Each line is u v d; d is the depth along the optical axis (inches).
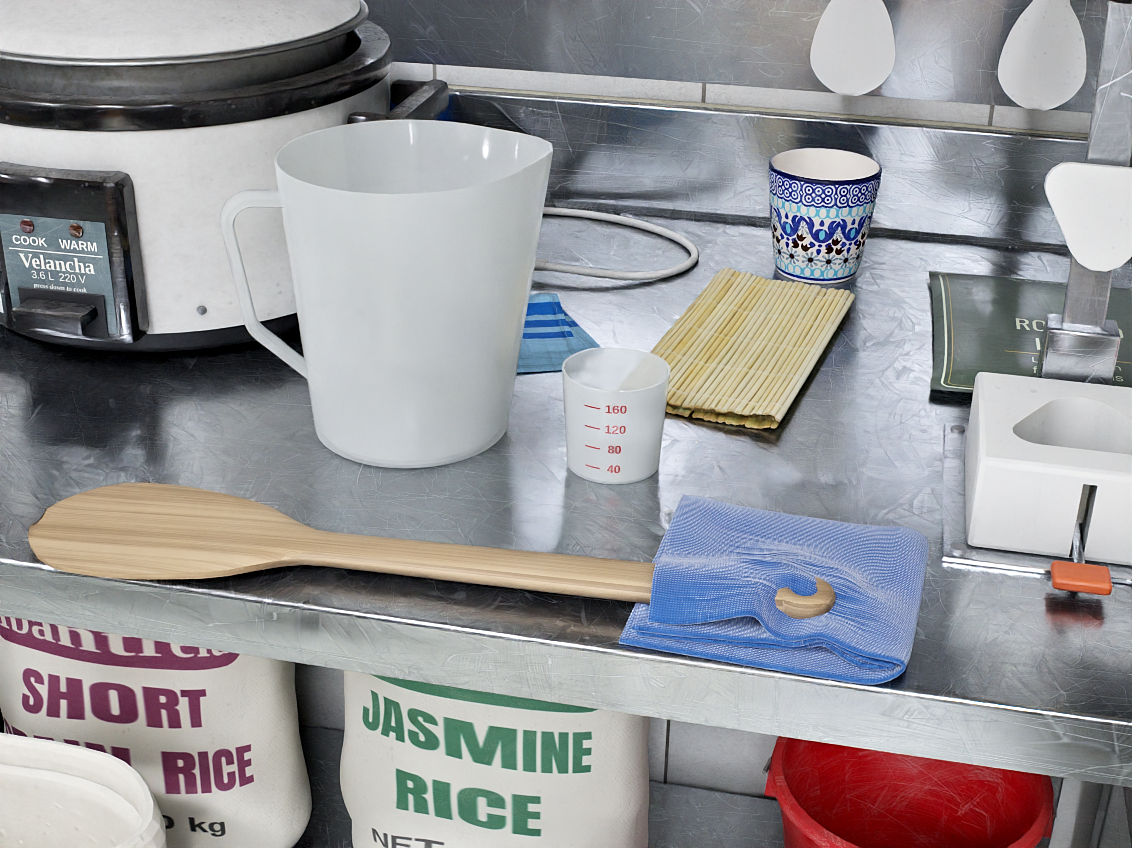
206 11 41.17
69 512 35.18
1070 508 33.54
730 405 40.43
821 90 52.51
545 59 54.23
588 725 53.62
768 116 52.81
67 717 56.60
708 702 31.14
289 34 41.45
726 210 54.63
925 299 48.27
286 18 41.90
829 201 47.57
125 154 39.88
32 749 49.60
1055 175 35.32
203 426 39.75
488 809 55.43
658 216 54.98
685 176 54.42
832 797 58.87
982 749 30.16
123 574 32.70
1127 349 43.48
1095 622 32.19
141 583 33.20
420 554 33.06
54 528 34.53
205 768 57.01
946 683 30.23
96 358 43.44
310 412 40.55
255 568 33.04
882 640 30.59
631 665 31.17
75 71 40.18
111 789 49.50
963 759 30.37
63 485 36.86
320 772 66.53
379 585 33.14
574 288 48.66
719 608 31.27
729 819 64.20
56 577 33.65
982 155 51.71
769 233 53.54
